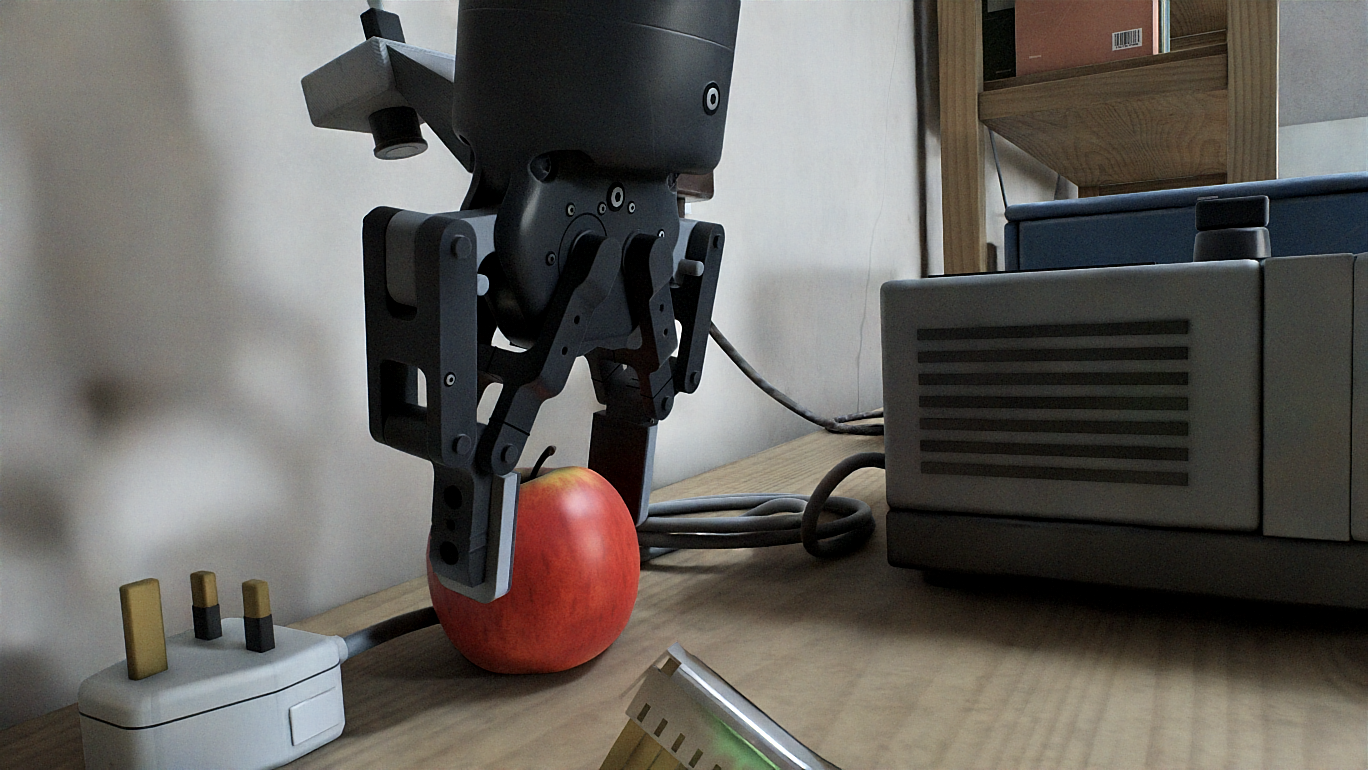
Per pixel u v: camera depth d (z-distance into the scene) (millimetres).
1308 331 270
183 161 324
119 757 209
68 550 292
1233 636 281
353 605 355
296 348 364
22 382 281
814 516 368
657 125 226
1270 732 220
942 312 322
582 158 233
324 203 375
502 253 226
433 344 207
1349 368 266
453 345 210
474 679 276
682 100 228
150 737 207
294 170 363
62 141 291
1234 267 278
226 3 338
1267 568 281
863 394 938
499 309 245
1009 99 1050
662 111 226
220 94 336
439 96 266
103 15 301
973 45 1058
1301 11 2187
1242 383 279
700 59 229
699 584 360
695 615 324
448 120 266
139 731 207
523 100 221
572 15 215
